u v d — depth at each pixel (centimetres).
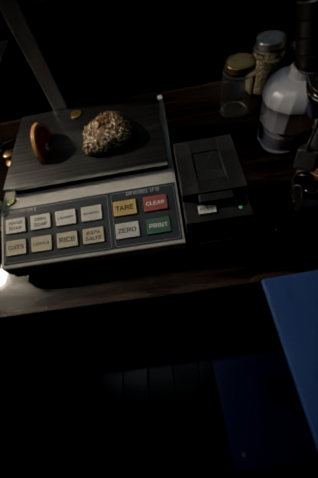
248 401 114.5
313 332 39.1
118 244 47.7
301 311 40.7
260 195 56.6
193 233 45.1
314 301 41.2
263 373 118.8
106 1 345.3
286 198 55.4
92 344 111.0
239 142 64.9
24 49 50.2
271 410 111.9
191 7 304.7
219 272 49.5
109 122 50.2
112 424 118.1
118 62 267.6
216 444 109.9
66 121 58.8
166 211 48.0
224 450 108.6
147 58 263.9
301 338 38.9
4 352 107.3
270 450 105.7
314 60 19.0
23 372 134.0
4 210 51.1
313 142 28.5
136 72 254.3
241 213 42.0
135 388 123.8
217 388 118.6
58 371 132.0
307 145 27.2
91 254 47.9
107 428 117.6
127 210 48.4
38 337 84.7
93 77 260.2
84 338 97.1
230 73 60.0
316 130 28.3
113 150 51.0
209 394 118.8
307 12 17.5
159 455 110.6
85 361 132.6
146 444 113.0
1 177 70.4
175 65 251.1
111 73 259.4
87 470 111.4
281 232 51.8
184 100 75.8
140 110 57.2
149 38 283.0
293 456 103.9
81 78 262.3
